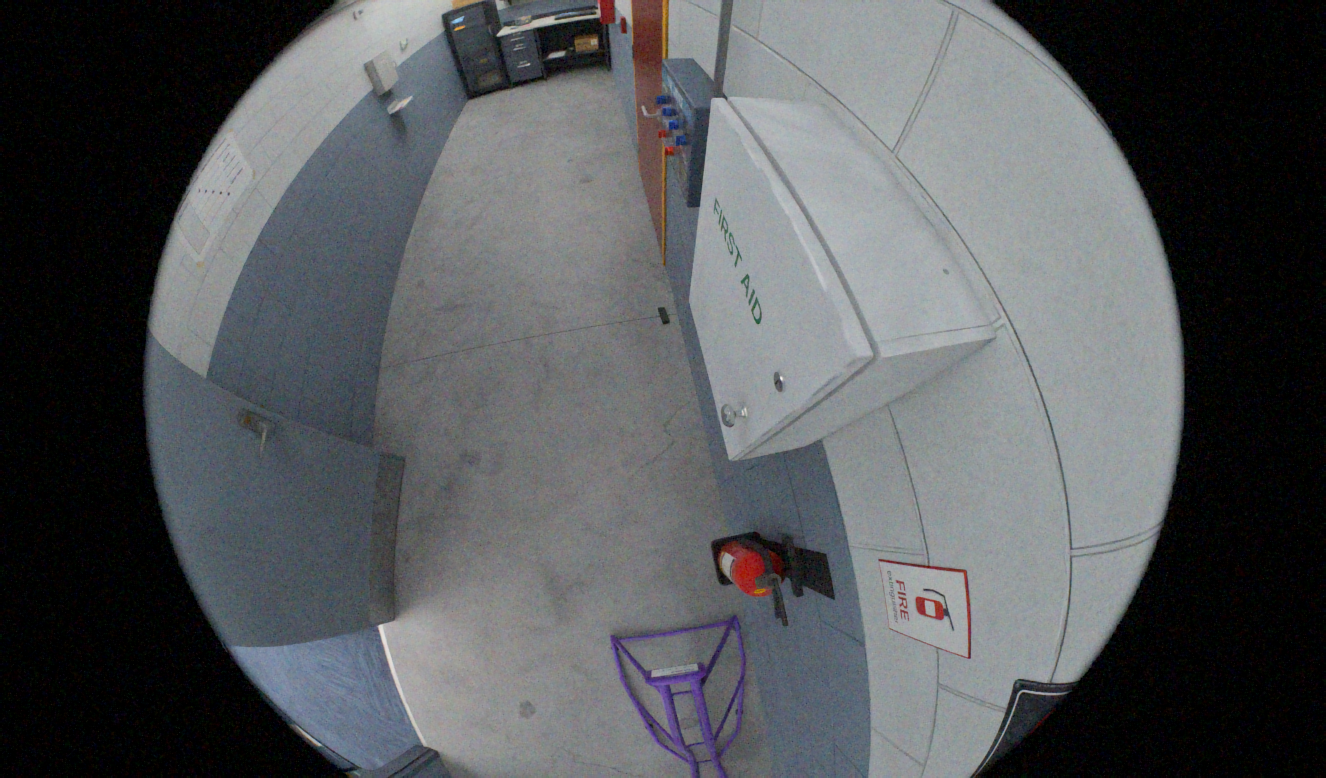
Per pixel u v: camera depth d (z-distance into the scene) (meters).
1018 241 0.172
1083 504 0.130
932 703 0.248
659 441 1.806
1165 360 0.050
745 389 0.461
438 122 2.699
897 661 0.351
